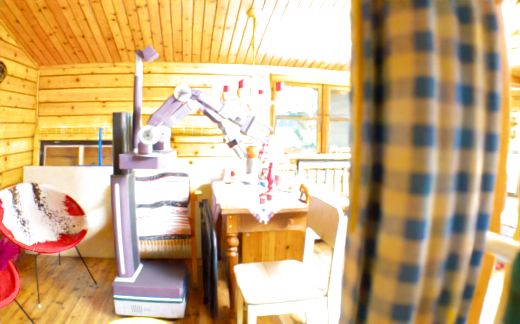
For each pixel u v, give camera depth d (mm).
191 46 3012
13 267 1468
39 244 2072
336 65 3491
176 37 2816
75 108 3132
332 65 3485
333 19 2630
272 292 1490
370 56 333
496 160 313
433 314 312
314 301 1492
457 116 291
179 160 3397
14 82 2514
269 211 1878
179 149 3387
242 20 2626
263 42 2993
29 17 2186
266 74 3479
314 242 3517
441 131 300
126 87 3238
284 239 2463
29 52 2702
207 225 2031
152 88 3277
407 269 299
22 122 2743
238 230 1930
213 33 2799
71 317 1783
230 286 1964
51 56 2852
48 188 2370
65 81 3082
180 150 3390
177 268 2170
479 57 292
